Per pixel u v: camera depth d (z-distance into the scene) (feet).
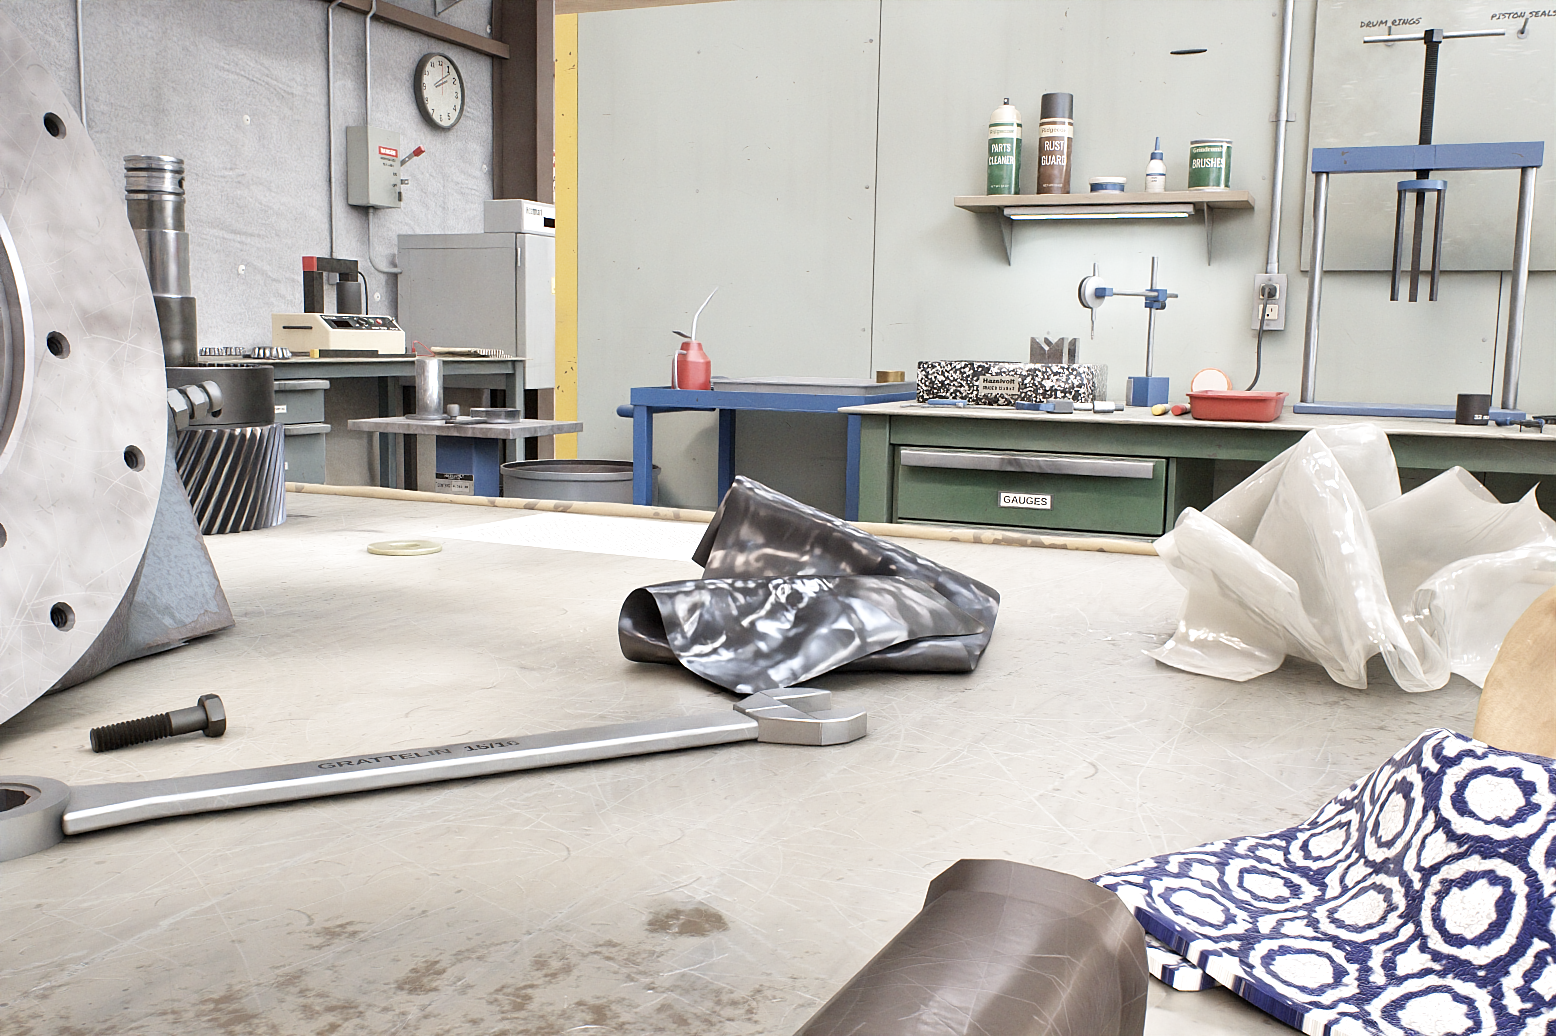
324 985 1.079
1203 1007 1.071
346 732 1.761
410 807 1.487
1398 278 8.062
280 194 17.374
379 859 1.339
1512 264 8.512
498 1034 1.009
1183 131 9.207
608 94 10.768
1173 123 9.225
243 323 16.961
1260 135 9.031
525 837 1.405
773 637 2.105
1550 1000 0.980
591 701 1.933
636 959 1.134
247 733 1.748
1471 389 8.727
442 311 19.046
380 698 1.927
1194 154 8.845
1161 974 1.107
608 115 10.788
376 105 18.896
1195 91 9.152
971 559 3.268
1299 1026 1.031
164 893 1.249
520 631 2.379
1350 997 1.049
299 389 14.542
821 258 10.256
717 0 10.346
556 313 11.152
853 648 2.051
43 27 14.182
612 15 10.683
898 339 10.101
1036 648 2.324
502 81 21.439
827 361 10.326
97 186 2.025
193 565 2.330
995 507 7.578
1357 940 1.111
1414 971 1.059
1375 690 2.081
